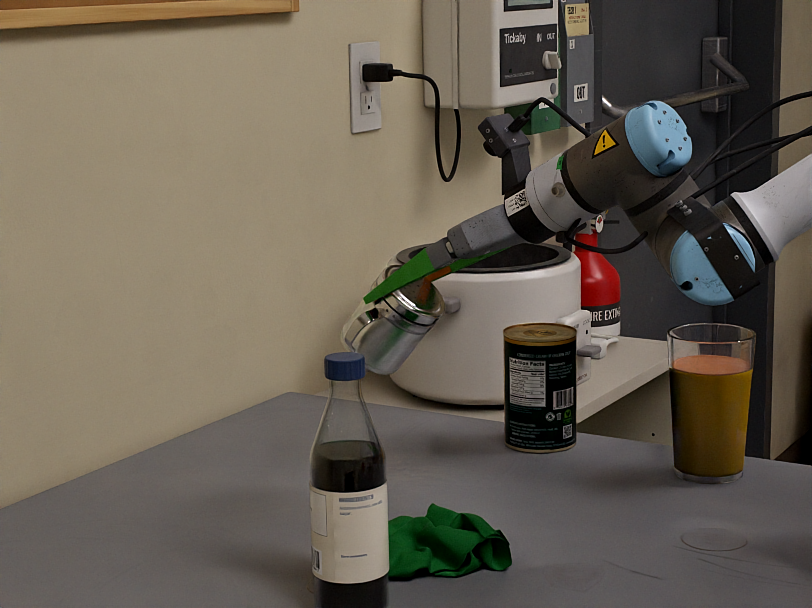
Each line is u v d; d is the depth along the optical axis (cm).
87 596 133.9
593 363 216.3
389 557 136.1
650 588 133.0
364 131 207.9
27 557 143.2
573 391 170.9
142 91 170.1
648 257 327.4
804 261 381.5
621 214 313.4
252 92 186.9
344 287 207.8
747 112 351.4
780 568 136.8
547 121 244.6
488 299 189.5
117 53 166.2
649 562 138.8
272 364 195.3
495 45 213.7
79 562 141.7
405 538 138.7
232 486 161.6
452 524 138.9
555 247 204.3
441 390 193.3
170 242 176.4
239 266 187.7
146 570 139.4
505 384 171.7
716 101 343.2
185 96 176.4
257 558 141.7
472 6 214.0
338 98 202.6
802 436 392.0
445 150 227.5
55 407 162.9
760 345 360.0
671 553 140.8
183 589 135.0
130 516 153.4
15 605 132.3
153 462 170.1
